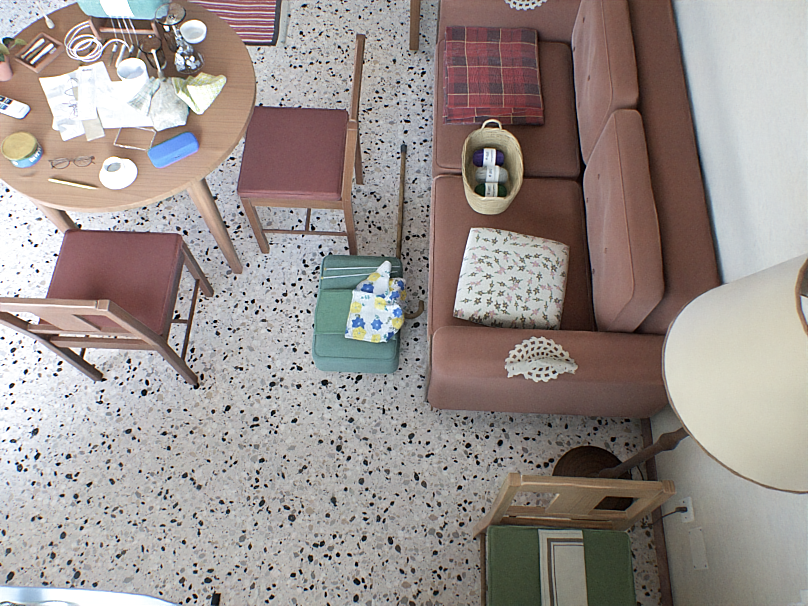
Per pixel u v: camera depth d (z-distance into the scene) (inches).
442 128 102.06
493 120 94.78
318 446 98.65
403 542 93.08
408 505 95.17
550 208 95.77
